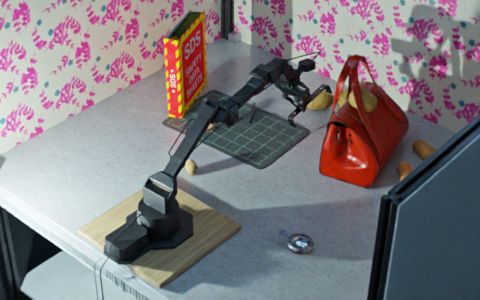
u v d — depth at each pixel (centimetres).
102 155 303.6
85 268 338.6
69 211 278.7
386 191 288.9
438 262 205.1
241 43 369.5
